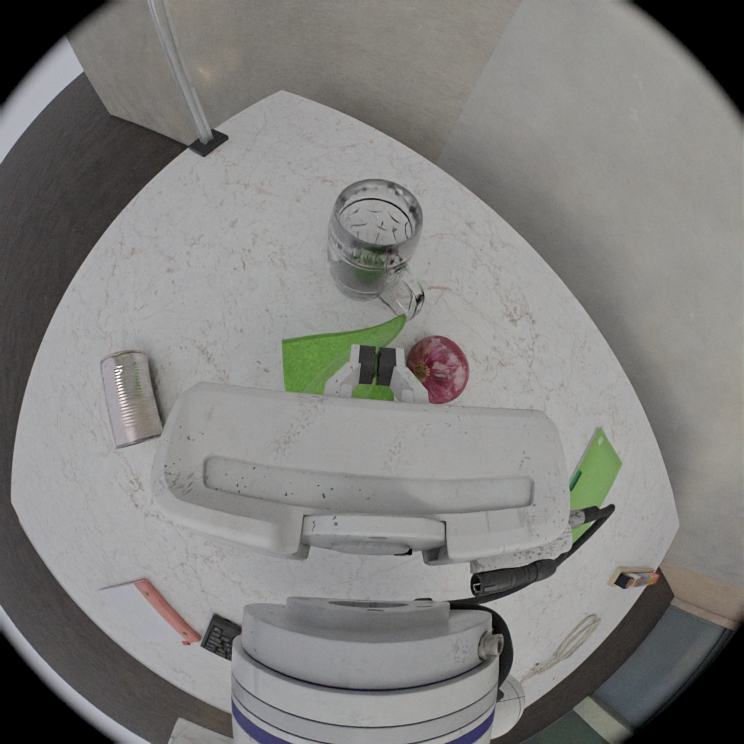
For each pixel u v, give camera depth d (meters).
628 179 0.223
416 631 0.055
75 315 0.289
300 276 0.344
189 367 0.317
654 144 0.131
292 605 0.069
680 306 0.287
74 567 0.230
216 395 0.122
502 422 0.128
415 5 0.141
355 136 0.373
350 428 0.119
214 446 0.105
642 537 0.405
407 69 0.298
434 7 0.135
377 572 0.325
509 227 0.392
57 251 0.900
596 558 0.376
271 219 0.345
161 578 0.277
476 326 0.368
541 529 0.091
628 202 0.257
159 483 0.083
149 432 0.254
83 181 0.940
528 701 0.323
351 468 0.107
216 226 0.334
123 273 0.309
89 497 0.269
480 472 0.110
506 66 0.198
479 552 0.086
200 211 0.332
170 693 0.641
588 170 0.275
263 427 0.115
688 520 0.569
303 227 0.349
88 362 0.290
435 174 0.383
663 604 1.468
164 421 0.306
